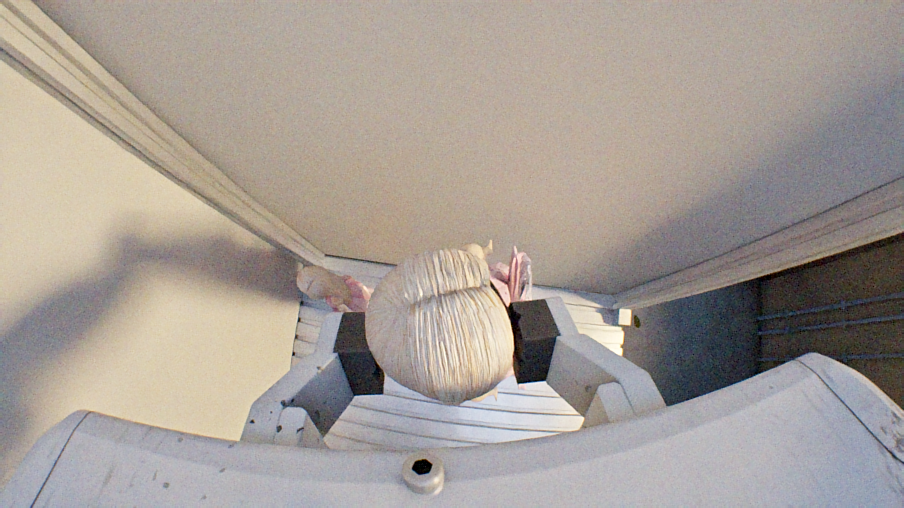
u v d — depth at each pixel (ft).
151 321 0.799
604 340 1.949
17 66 0.266
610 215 0.931
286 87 0.560
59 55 0.325
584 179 0.766
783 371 0.165
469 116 0.612
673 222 0.884
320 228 1.508
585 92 0.489
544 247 1.321
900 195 0.350
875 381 2.022
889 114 0.253
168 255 0.865
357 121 0.667
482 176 0.842
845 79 0.253
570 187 0.818
